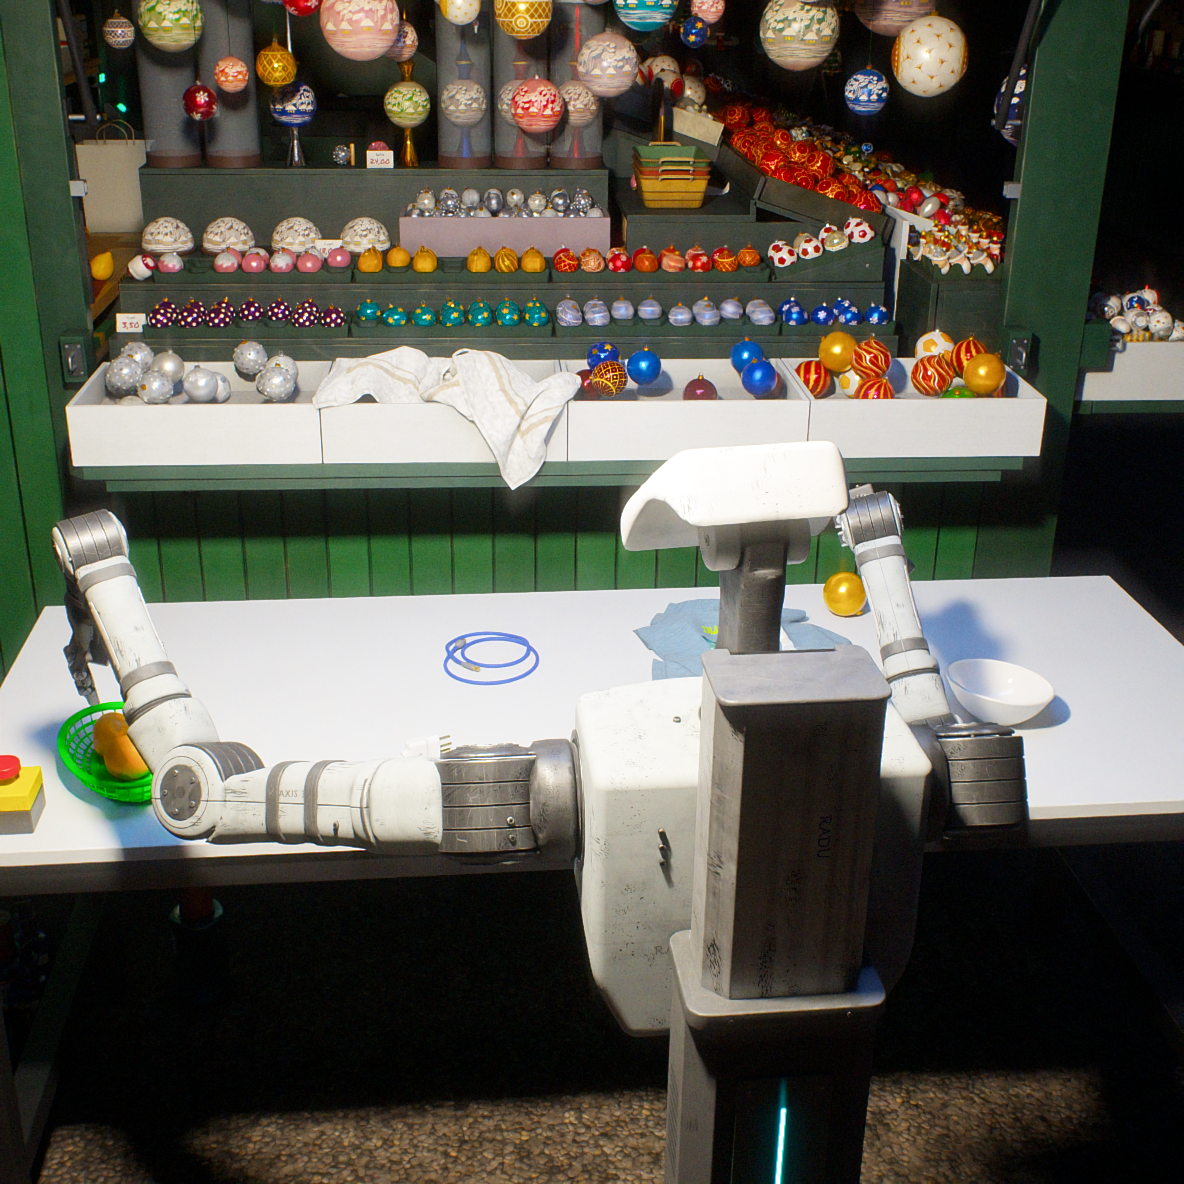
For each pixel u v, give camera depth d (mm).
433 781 1359
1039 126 2606
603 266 2841
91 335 2645
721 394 2689
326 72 5750
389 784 1378
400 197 2999
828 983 1227
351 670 2224
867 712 1133
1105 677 2236
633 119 3329
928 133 13719
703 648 2280
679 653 2285
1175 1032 2280
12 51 2440
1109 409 2864
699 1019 1207
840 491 1267
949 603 2476
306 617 2392
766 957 1210
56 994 2301
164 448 2435
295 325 2711
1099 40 2557
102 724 1946
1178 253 8844
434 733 2053
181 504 2761
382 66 5756
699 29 2537
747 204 2964
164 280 2775
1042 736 2069
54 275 2582
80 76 2446
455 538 2825
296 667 2231
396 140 5864
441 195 2955
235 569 2816
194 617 2387
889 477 2553
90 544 1614
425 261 2805
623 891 1296
